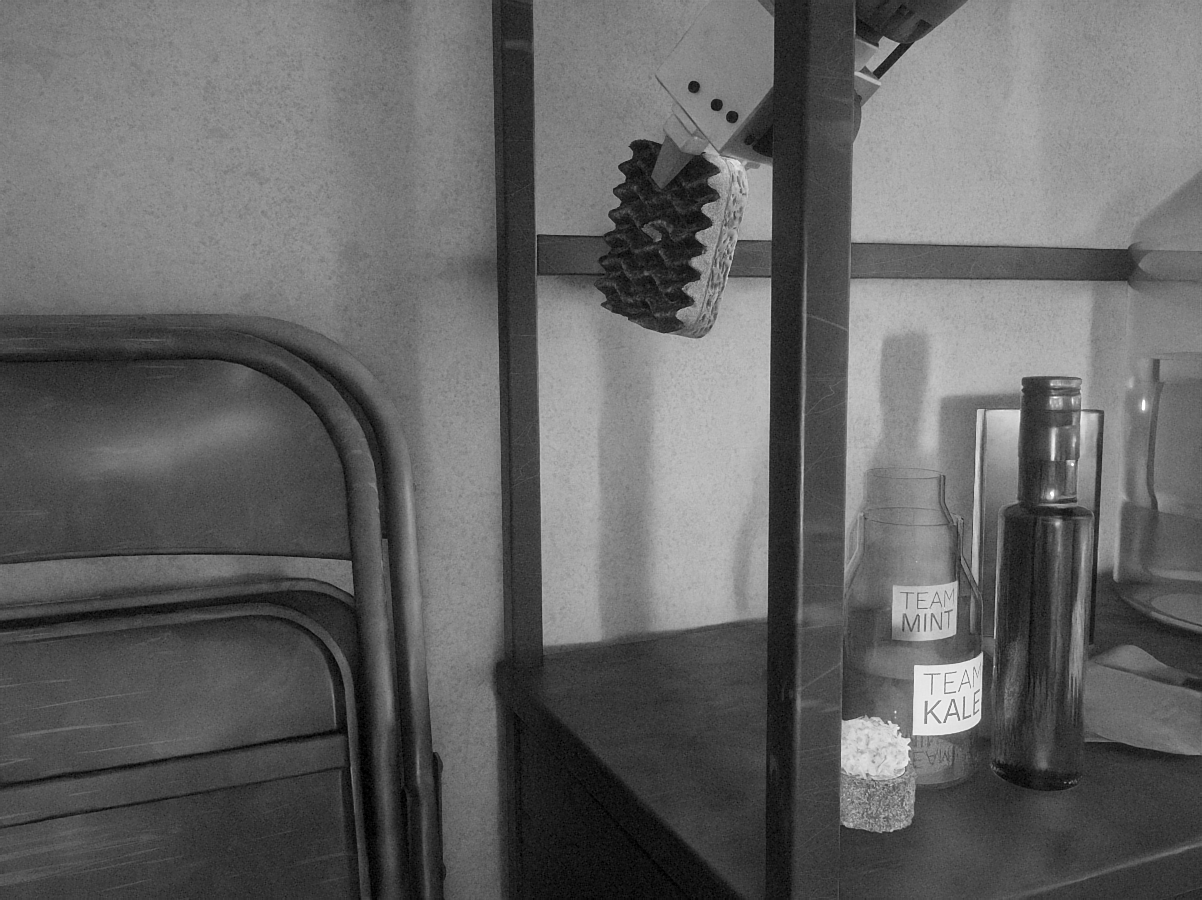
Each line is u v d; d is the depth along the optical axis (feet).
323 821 2.344
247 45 2.440
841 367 1.420
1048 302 3.491
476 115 2.669
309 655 2.369
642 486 2.965
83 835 2.145
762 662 2.675
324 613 2.482
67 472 2.290
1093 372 3.604
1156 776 1.999
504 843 2.911
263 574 2.578
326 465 2.416
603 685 2.515
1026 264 3.164
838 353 1.416
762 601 3.166
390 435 2.501
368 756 2.330
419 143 2.619
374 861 2.313
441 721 2.800
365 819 2.493
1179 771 2.021
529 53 2.482
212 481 2.373
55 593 2.400
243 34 2.434
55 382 2.250
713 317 2.000
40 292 2.326
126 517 2.320
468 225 2.690
